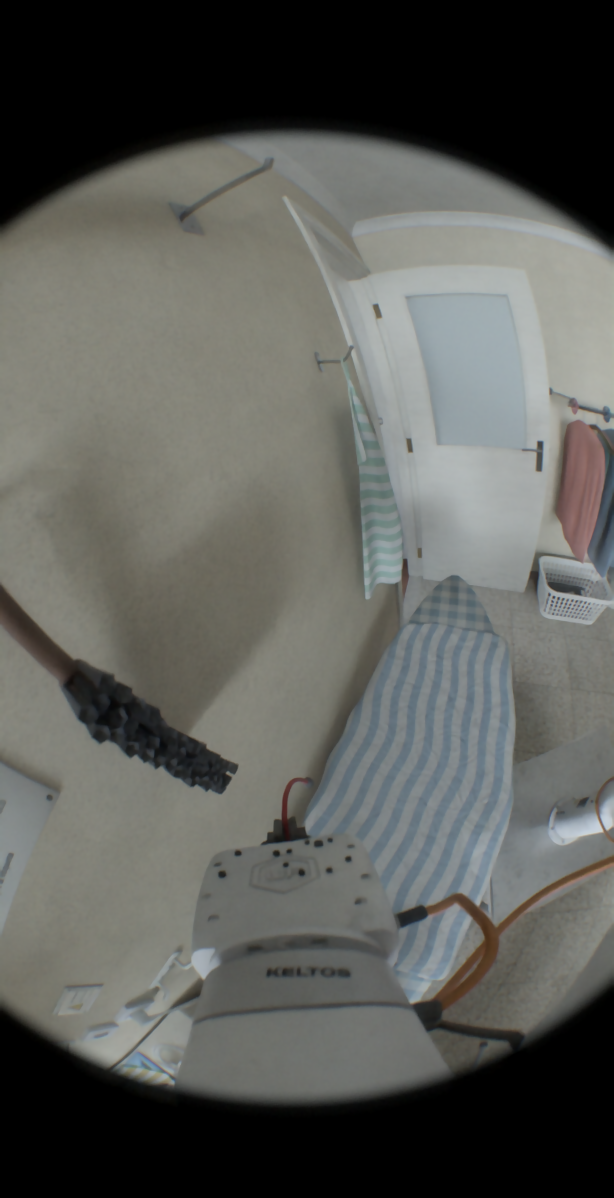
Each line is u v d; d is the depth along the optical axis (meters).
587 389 0.560
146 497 0.197
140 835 0.207
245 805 0.364
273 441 0.324
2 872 0.071
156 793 0.229
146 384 0.164
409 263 0.538
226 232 0.124
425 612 0.707
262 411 0.295
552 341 0.498
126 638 0.200
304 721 0.499
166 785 0.240
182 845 0.256
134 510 0.190
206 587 0.269
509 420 0.918
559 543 1.322
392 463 1.591
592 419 0.661
